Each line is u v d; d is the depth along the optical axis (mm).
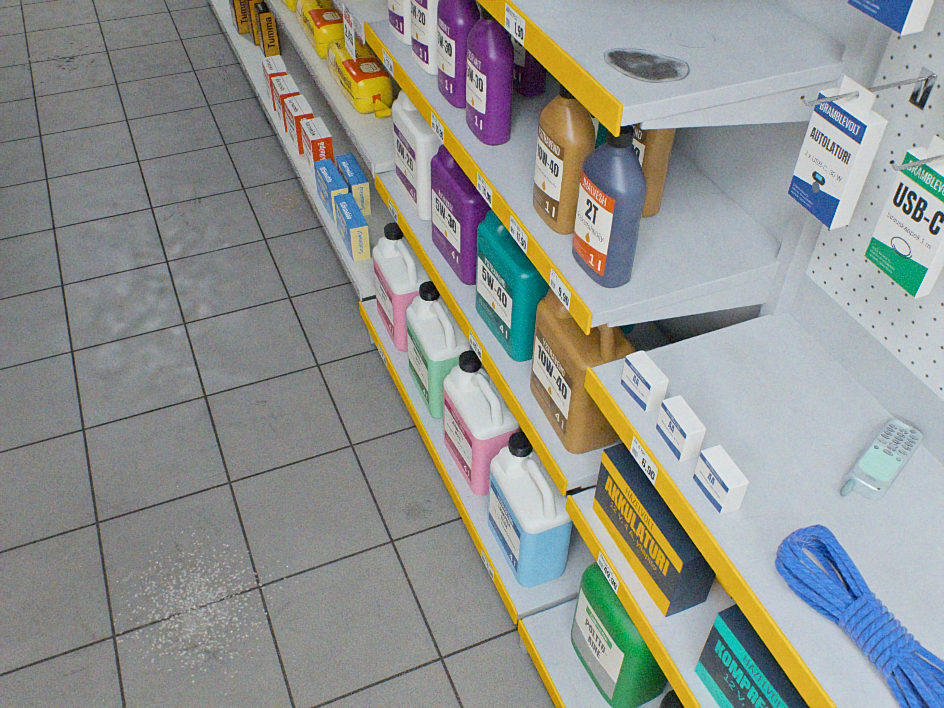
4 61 3584
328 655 1789
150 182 2984
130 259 2687
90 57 3622
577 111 1217
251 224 2825
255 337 2452
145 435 2193
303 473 2117
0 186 2952
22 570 1916
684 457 1134
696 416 1123
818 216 1069
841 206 1035
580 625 1579
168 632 1819
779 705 1071
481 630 1834
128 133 3206
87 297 2559
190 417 2238
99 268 2654
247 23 3464
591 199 1185
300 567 1933
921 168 914
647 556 1304
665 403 1138
